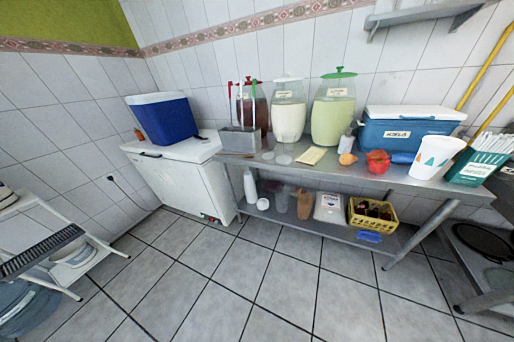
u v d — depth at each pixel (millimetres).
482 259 877
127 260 1267
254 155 942
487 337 739
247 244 1307
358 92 930
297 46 914
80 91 1087
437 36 682
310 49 898
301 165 790
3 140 847
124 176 1440
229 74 1185
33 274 1029
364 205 1027
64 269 1062
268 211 1286
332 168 740
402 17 612
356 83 908
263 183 1639
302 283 1025
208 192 1177
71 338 870
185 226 1532
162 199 1712
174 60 1300
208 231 1457
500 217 1017
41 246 811
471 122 805
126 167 1442
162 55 1316
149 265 1216
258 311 918
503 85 685
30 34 862
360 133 908
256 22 922
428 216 1229
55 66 966
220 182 1204
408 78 805
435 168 559
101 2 1096
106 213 1360
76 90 1069
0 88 809
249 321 882
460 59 694
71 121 1074
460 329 774
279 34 913
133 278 1139
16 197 799
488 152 479
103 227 1358
